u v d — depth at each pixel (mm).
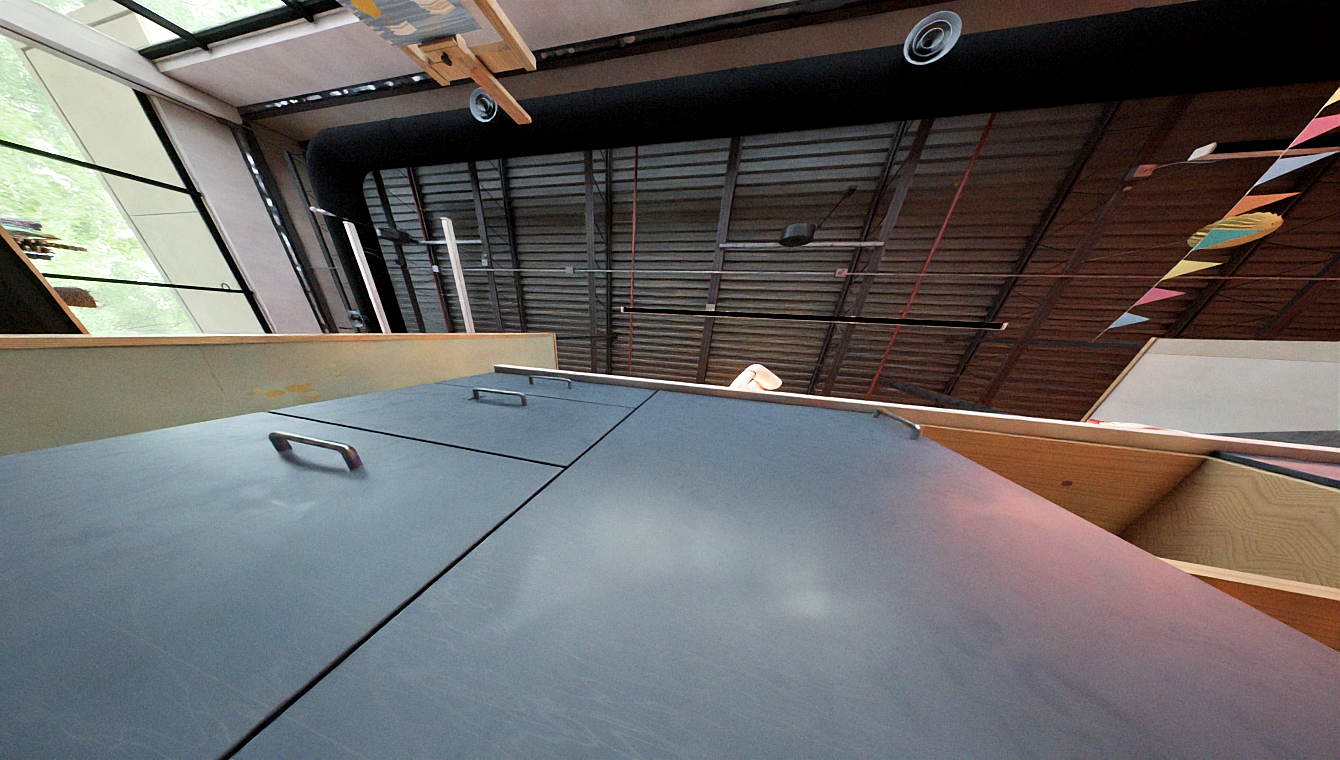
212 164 3277
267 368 929
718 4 1930
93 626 134
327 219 3183
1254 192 2150
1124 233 2372
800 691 125
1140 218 2317
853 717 117
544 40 2246
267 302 3841
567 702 117
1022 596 179
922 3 1874
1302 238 2181
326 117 3383
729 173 2483
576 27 2134
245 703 111
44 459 266
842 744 109
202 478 251
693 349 3741
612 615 153
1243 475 455
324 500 231
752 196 2911
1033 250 2527
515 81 2718
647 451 358
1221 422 1280
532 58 953
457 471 286
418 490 251
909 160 2176
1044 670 138
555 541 202
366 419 410
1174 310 2482
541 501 246
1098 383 2835
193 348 793
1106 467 533
